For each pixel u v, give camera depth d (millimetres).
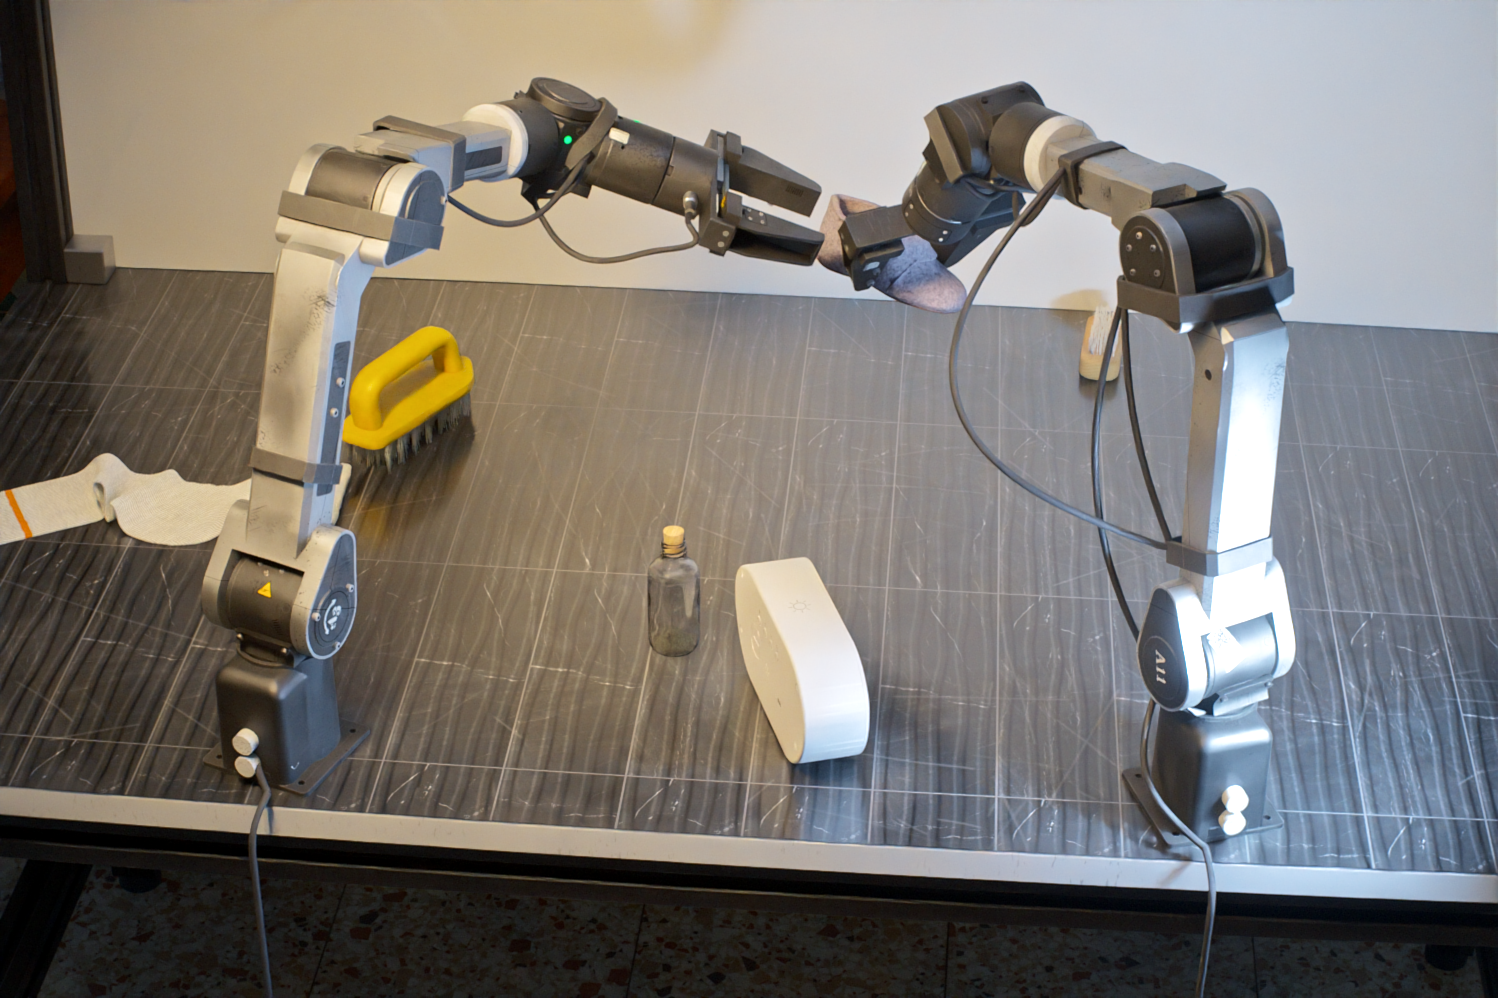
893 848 1899
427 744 1993
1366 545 2236
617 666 2081
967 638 2117
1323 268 2544
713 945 2924
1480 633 2125
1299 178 2500
